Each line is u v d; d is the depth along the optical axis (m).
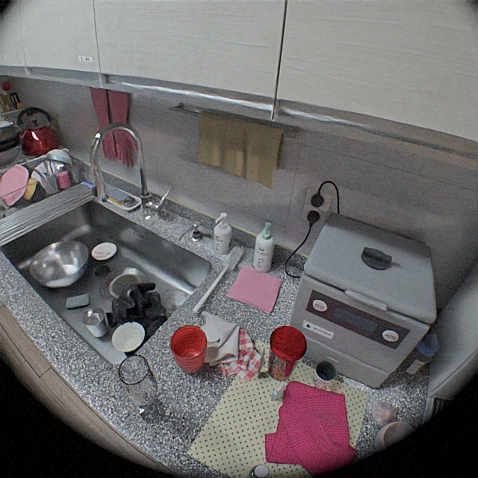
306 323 0.576
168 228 1.063
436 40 0.270
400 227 0.686
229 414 0.515
